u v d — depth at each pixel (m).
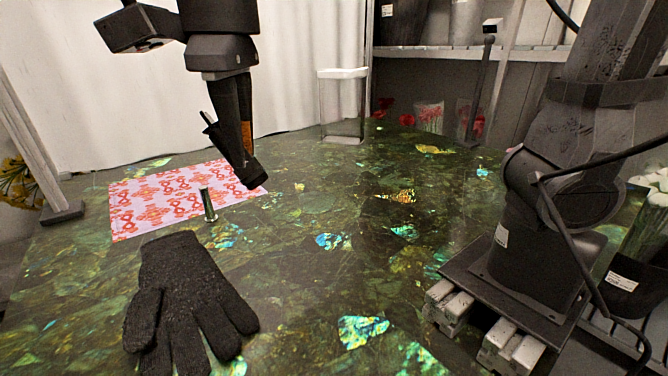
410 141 0.918
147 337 0.276
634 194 0.582
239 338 0.294
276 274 0.389
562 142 0.229
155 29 0.208
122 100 0.720
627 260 0.869
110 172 0.715
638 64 0.192
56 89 0.636
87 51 0.641
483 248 0.364
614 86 0.197
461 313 0.285
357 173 0.693
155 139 0.806
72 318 0.329
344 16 1.038
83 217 0.526
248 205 0.559
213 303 0.331
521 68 1.280
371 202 0.564
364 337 0.304
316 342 0.299
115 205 0.563
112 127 0.719
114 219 0.517
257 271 0.395
